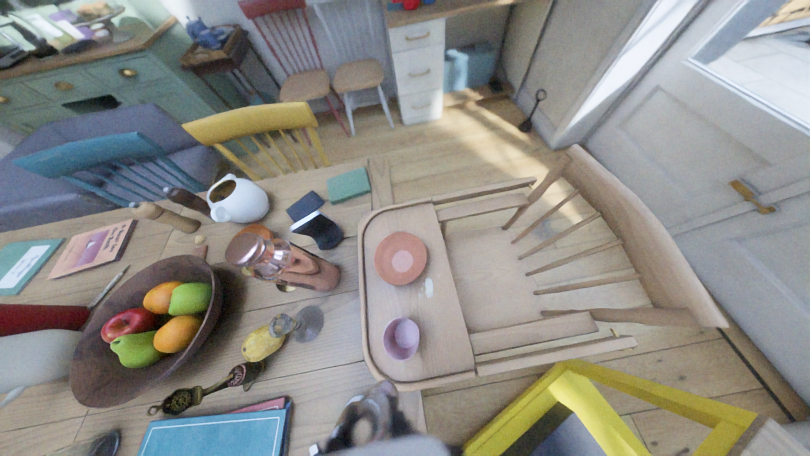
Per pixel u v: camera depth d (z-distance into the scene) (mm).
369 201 615
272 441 358
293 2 1348
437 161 1643
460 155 1648
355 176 642
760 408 823
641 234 324
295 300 495
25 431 422
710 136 929
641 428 830
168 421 387
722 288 976
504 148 1636
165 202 702
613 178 351
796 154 727
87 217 706
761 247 850
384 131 1888
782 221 781
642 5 877
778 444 332
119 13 1124
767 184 798
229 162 1554
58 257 634
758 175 814
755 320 895
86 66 1200
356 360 422
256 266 297
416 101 1706
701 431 809
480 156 1621
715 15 841
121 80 1286
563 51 1322
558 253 1197
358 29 1622
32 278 605
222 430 372
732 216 896
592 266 1144
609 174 356
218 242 600
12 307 440
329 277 455
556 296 1091
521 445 713
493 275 644
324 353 434
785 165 752
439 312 424
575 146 394
